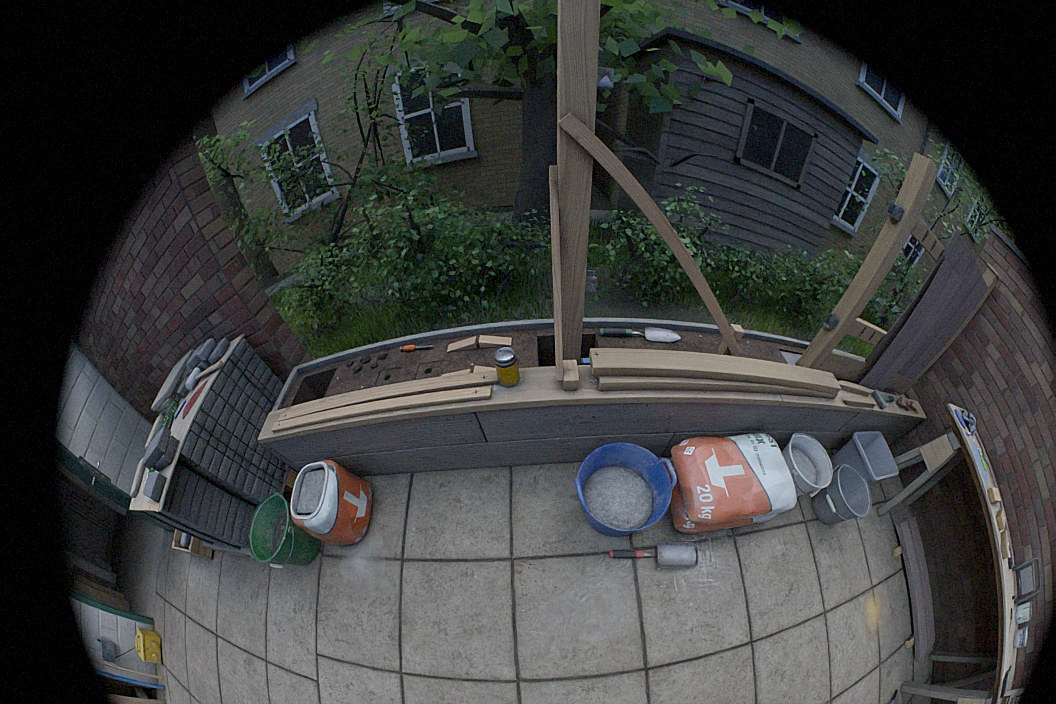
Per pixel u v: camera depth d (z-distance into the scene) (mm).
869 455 1133
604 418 954
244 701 599
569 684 852
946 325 503
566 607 976
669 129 1025
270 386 926
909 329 613
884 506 1050
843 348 1816
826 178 966
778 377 811
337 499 870
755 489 890
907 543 937
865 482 951
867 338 793
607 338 1044
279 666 756
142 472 378
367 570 1002
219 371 603
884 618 839
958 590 585
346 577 984
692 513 905
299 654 802
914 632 723
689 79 592
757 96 545
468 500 1151
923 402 942
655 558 1049
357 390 948
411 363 989
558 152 389
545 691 839
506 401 827
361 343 1627
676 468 989
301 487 901
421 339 1035
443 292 1446
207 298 474
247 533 825
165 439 377
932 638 637
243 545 791
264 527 870
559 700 825
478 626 938
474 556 1052
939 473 821
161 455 366
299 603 905
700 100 743
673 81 636
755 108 653
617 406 898
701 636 917
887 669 701
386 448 999
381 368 990
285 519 931
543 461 1196
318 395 1121
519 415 905
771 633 899
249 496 821
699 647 899
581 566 1042
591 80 215
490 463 1176
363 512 1021
